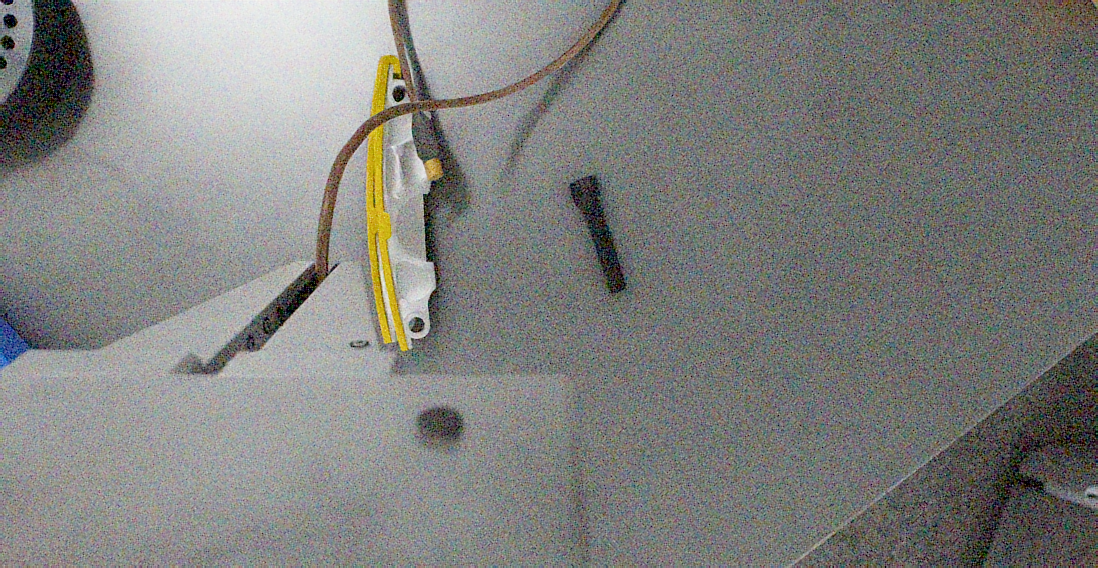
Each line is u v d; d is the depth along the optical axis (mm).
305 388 100
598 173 286
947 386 307
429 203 286
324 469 83
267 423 92
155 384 101
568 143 284
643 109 283
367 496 79
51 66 263
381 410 95
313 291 179
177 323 143
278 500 78
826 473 311
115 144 278
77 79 273
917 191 292
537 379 104
